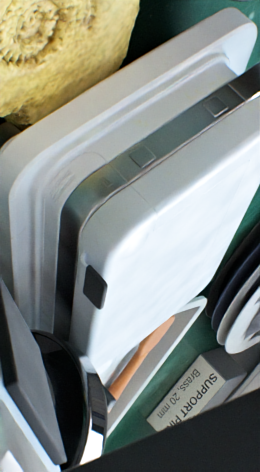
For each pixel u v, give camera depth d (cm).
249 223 56.0
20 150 24.4
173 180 25.2
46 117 24.9
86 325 30.8
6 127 25.4
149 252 27.4
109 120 25.5
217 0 31.5
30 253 29.7
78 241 25.7
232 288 59.9
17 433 8.6
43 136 24.6
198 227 29.8
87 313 29.7
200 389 74.1
